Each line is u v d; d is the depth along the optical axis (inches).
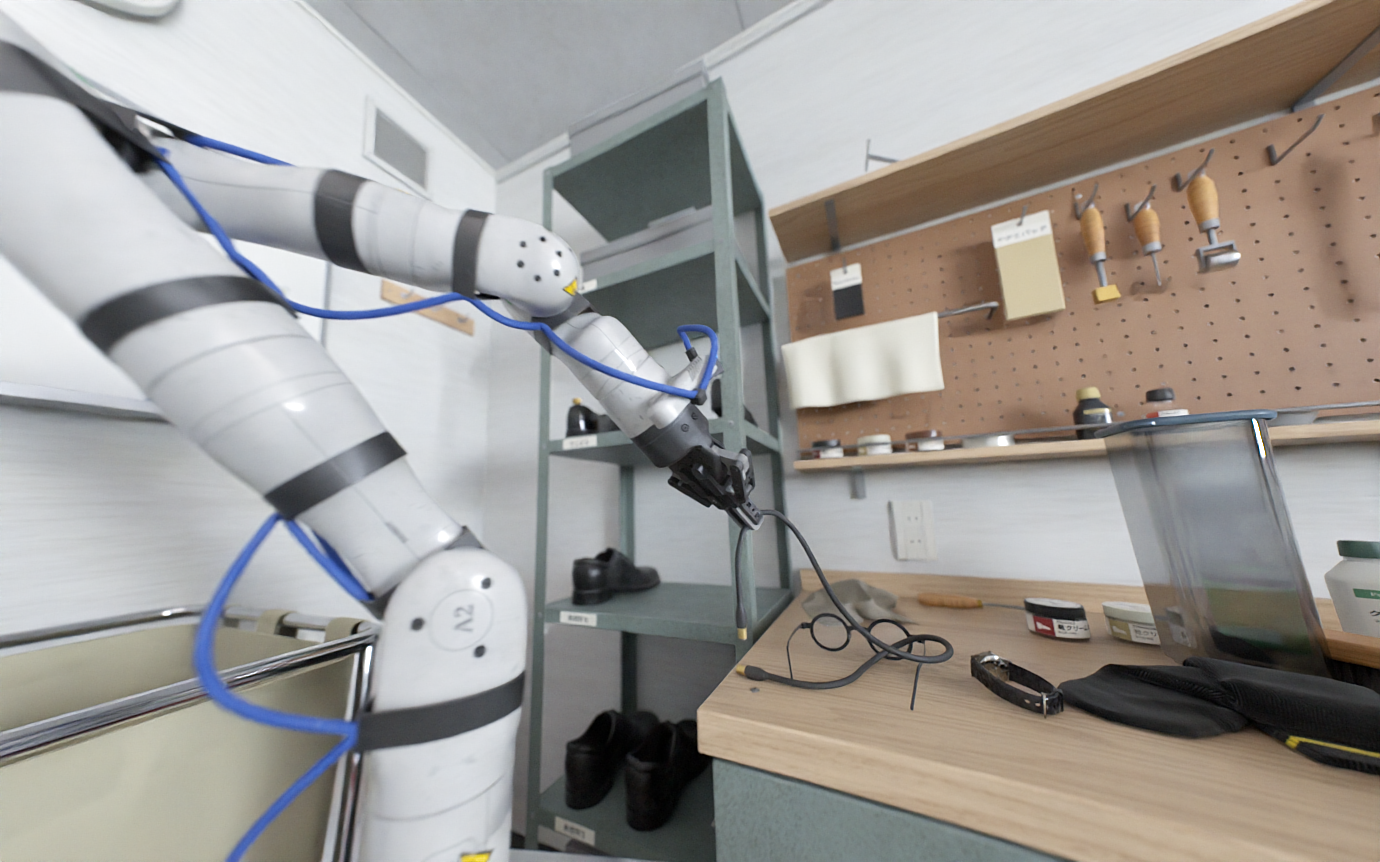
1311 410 26.53
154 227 10.29
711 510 43.42
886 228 38.29
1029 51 36.28
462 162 62.09
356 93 49.96
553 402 55.61
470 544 13.60
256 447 10.62
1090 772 12.12
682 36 49.17
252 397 10.44
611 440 32.74
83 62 33.42
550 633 50.72
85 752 15.41
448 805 10.72
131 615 31.19
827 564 37.73
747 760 14.72
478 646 11.48
